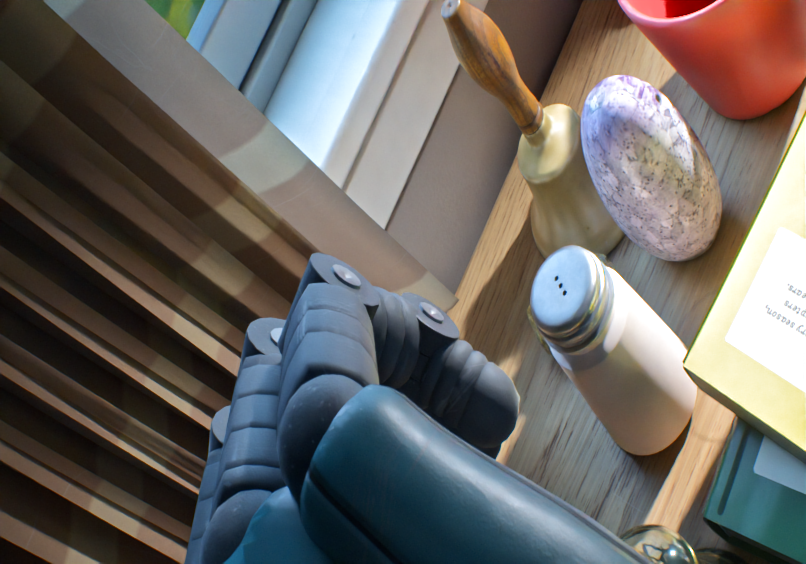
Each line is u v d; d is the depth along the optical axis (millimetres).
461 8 476
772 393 392
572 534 109
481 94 625
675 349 464
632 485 488
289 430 121
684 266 515
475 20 480
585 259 424
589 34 634
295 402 122
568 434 527
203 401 428
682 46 471
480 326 603
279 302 441
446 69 586
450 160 620
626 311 430
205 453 445
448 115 610
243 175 442
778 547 389
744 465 414
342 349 132
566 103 624
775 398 390
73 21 372
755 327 409
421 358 165
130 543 431
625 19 616
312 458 117
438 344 165
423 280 494
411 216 608
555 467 525
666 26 460
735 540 435
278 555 120
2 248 352
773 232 420
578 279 422
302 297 150
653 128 444
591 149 462
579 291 419
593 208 548
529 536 108
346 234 468
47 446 388
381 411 117
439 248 630
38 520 391
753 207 498
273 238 435
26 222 368
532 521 109
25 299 364
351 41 546
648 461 486
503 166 652
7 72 339
